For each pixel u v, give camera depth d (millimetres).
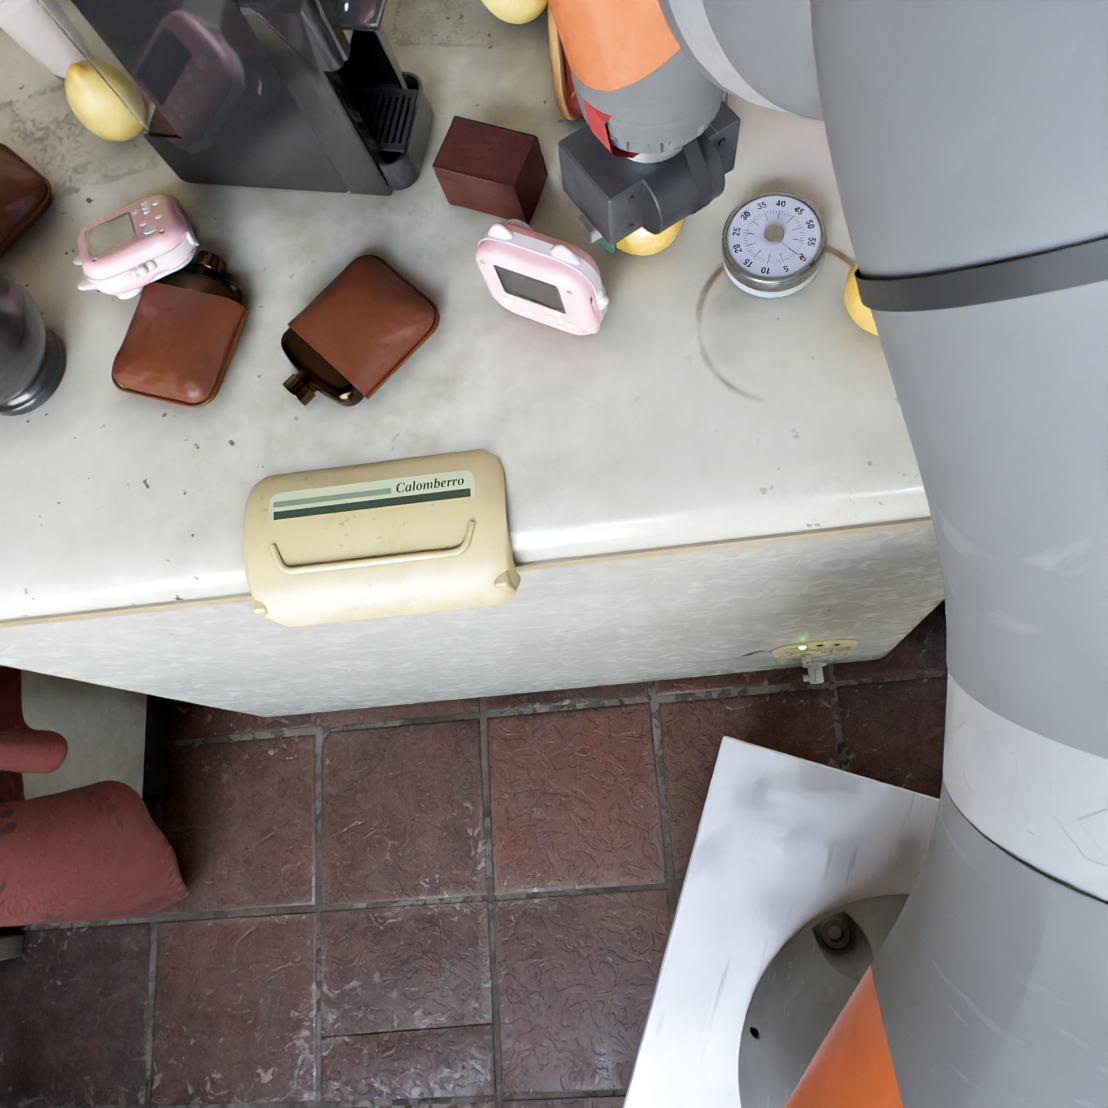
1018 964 225
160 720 1681
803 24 322
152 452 803
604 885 1521
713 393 739
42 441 823
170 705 1713
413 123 797
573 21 523
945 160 173
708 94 583
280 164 807
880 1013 273
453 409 770
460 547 732
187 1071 1548
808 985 604
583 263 685
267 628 957
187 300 796
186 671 1157
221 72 706
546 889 1534
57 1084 1574
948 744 260
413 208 823
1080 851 210
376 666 1220
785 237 734
